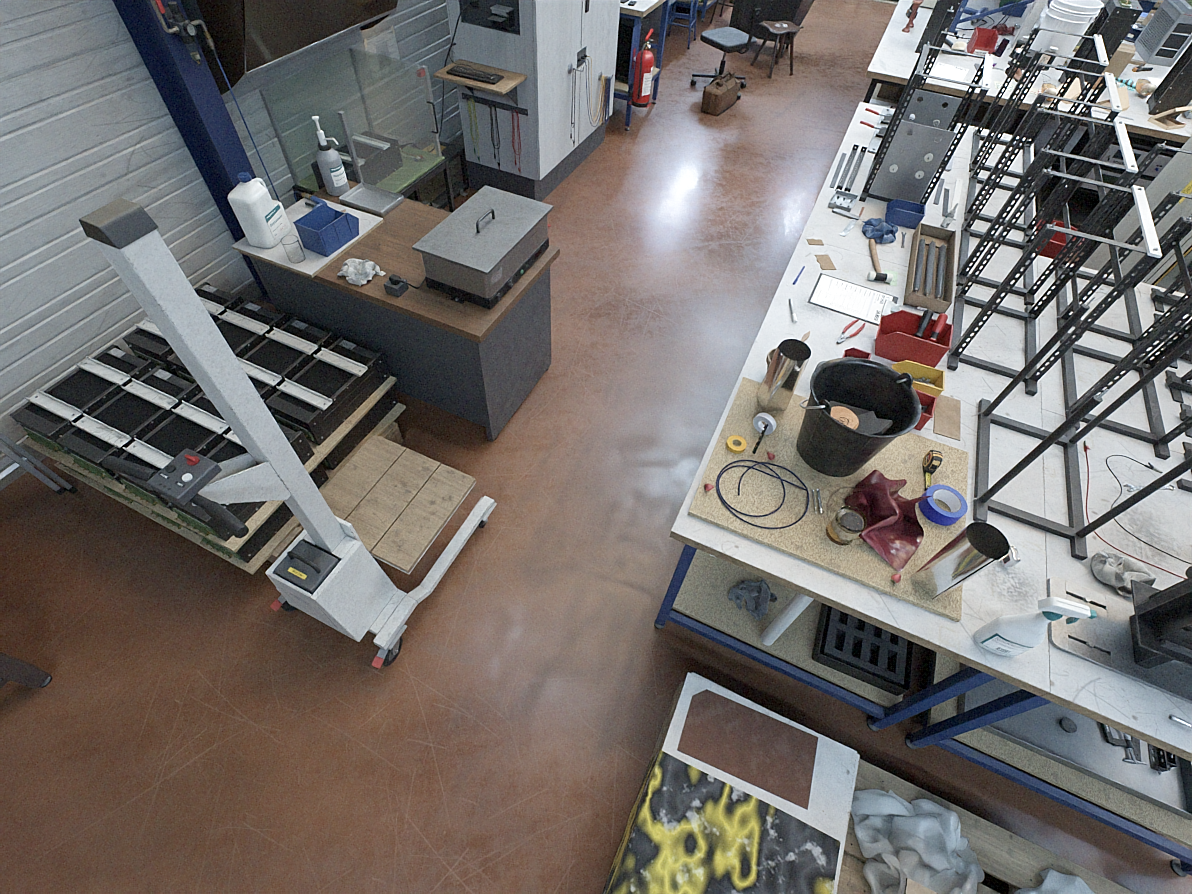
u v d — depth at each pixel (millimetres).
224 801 1903
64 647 2183
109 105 2423
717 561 2329
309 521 1746
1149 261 1648
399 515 2146
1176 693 1398
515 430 2923
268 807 1897
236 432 1431
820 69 6139
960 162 3103
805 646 2129
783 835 1678
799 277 2402
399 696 2124
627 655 2250
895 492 1713
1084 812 1873
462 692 2142
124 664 2154
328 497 2174
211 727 2036
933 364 2046
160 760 1967
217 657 2183
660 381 3179
